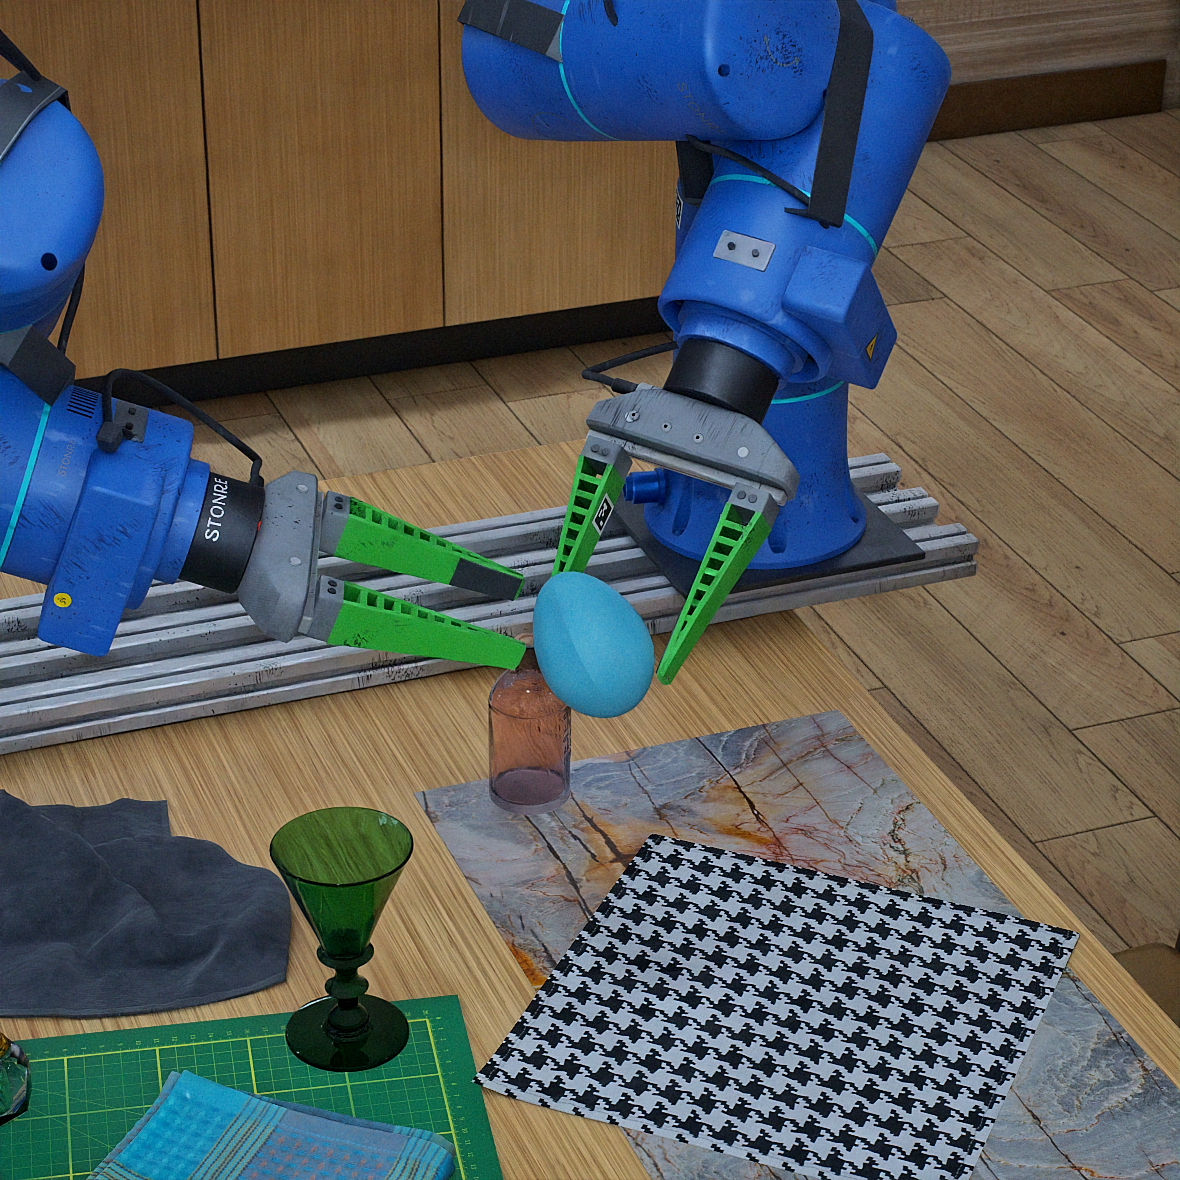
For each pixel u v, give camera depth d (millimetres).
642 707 1931
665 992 1649
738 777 1854
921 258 4635
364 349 4196
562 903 1728
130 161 3840
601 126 1553
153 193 3873
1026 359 4293
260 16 3815
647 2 1488
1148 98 5242
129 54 3774
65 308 3901
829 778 1853
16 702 1877
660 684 1958
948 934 1701
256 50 3834
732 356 1516
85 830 1790
